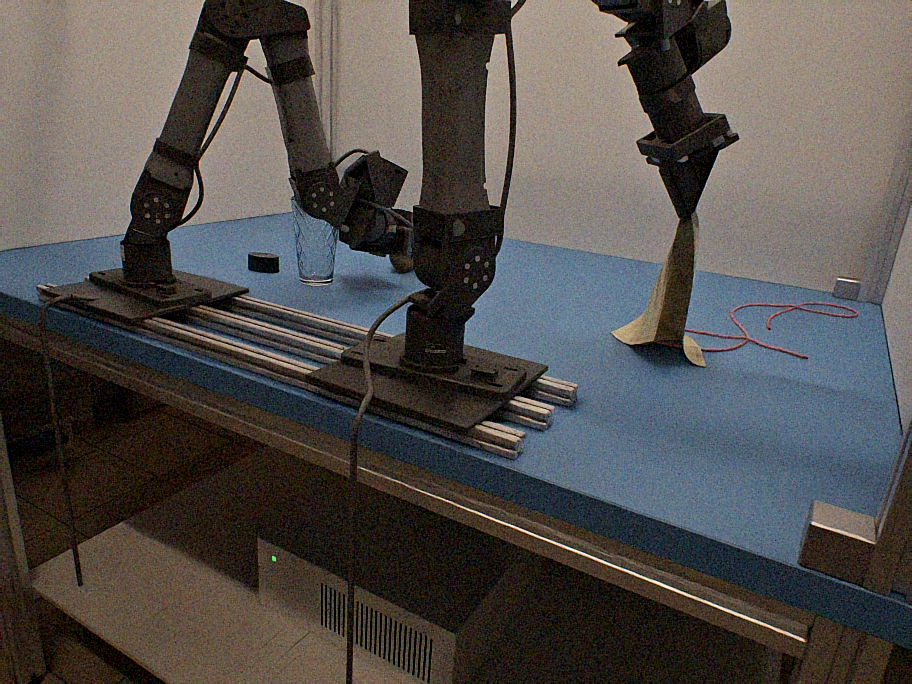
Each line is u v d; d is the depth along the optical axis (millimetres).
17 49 1107
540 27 1429
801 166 1248
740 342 940
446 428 607
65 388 2170
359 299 1017
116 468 2128
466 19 554
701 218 1362
